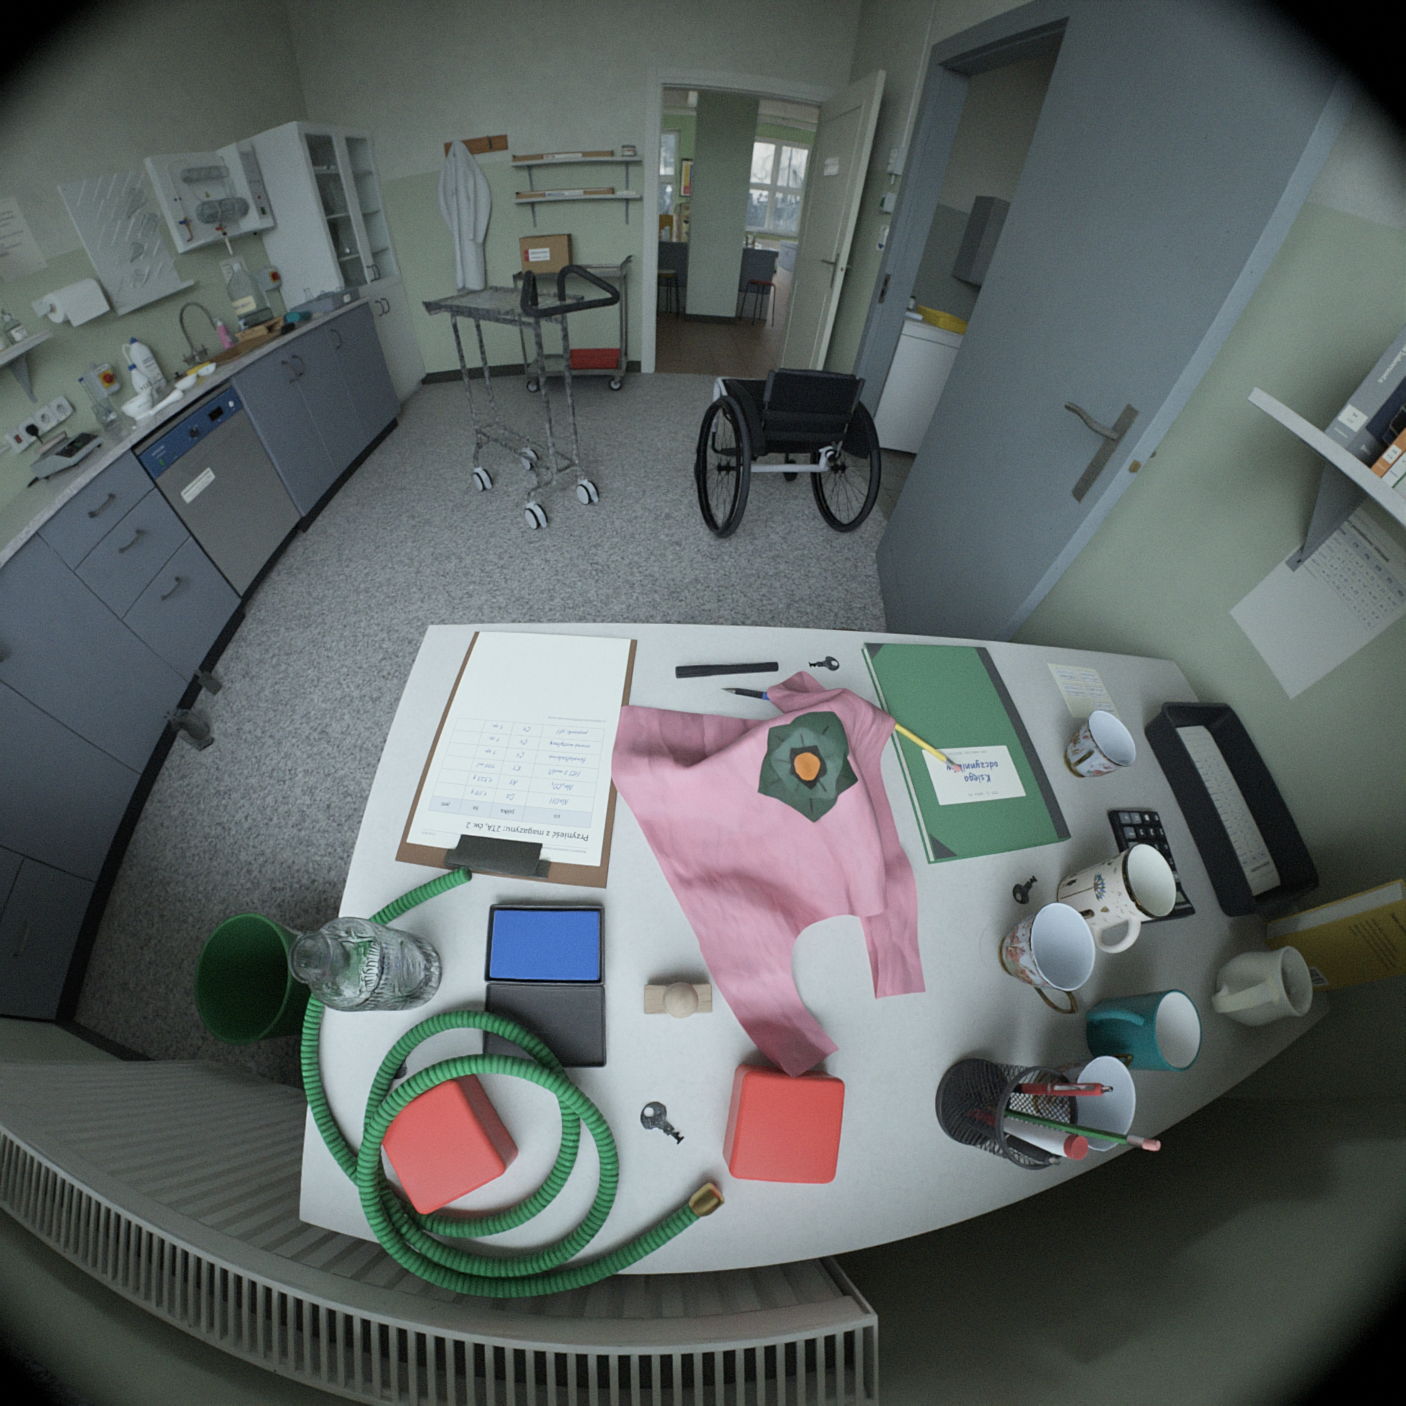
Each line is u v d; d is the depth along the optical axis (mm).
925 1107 318
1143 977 369
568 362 1429
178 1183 230
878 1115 316
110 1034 709
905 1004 371
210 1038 788
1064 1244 296
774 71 1460
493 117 1623
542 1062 316
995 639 952
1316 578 398
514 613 1655
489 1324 191
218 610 1407
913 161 1210
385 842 431
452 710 521
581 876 427
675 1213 264
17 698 640
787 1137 276
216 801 1157
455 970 371
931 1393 160
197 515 1243
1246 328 404
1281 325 340
